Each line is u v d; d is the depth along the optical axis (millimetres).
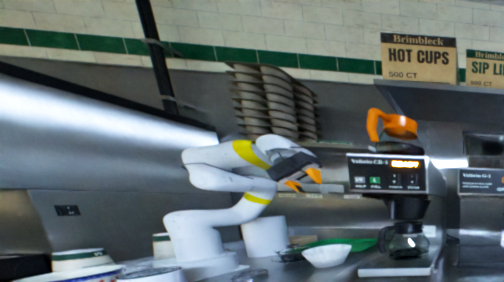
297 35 878
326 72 918
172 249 649
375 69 933
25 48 797
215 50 858
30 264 508
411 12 904
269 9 850
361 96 950
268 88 707
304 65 902
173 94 827
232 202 987
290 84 749
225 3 831
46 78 520
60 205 539
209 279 511
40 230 520
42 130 516
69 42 805
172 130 744
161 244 634
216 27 844
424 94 753
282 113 735
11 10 771
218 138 926
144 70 848
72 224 558
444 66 723
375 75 940
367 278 536
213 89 886
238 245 876
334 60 910
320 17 874
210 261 523
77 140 563
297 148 488
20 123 491
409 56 710
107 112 609
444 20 923
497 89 736
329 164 997
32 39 792
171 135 742
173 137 747
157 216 712
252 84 705
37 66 810
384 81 694
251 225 684
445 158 1048
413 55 710
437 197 704
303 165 446
